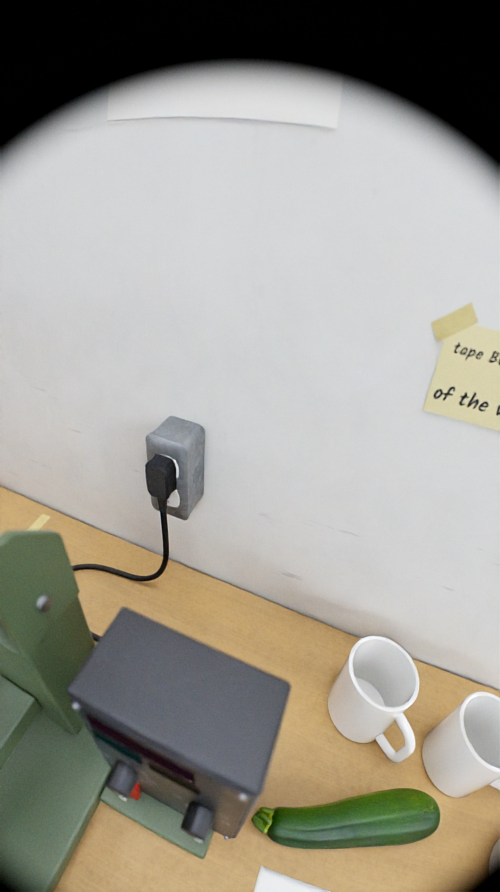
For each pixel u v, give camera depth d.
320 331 0.318
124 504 0.564
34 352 0.457
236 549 0.524
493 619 0.419
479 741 0.404
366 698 0.363
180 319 0.360
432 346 0.289
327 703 0.452
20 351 0.465
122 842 0.329
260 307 0.325
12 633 0.234
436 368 0.296
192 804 0.261
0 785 0.320
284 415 0.377
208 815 0.256
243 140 0.252
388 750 0.387
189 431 0.408
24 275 0.395
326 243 0.276
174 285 0.342
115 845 0.327
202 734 0.213
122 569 0.567
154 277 0.344
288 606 0.552
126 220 0.321
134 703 0.222
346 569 0.465
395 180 0.234
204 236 0.306
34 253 0.373
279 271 0.302
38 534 0.236
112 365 0.423
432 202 0.233
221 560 0.551
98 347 0.416
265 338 0.340
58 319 0.414
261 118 0.238
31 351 0.458
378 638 0.413
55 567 0.262
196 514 0.514
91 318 0.397
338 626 0.535
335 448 0.377
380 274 0.274
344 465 0.384
